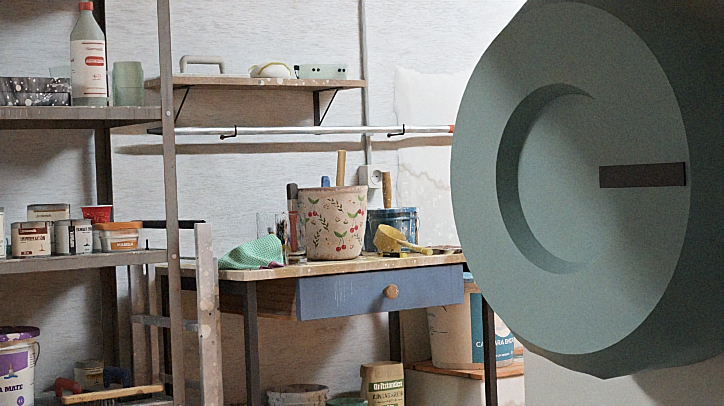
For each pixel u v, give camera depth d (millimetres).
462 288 3445
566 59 238
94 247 3109
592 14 232
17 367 2939
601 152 237
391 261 3301
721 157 214
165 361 3446
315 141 3793
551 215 249
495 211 257
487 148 258
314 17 3797
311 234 3343
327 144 3818
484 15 4182
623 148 227
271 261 3123
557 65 240
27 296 3277
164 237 3503
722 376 249
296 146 3754
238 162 3641
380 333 3922
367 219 3707
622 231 228
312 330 3778
